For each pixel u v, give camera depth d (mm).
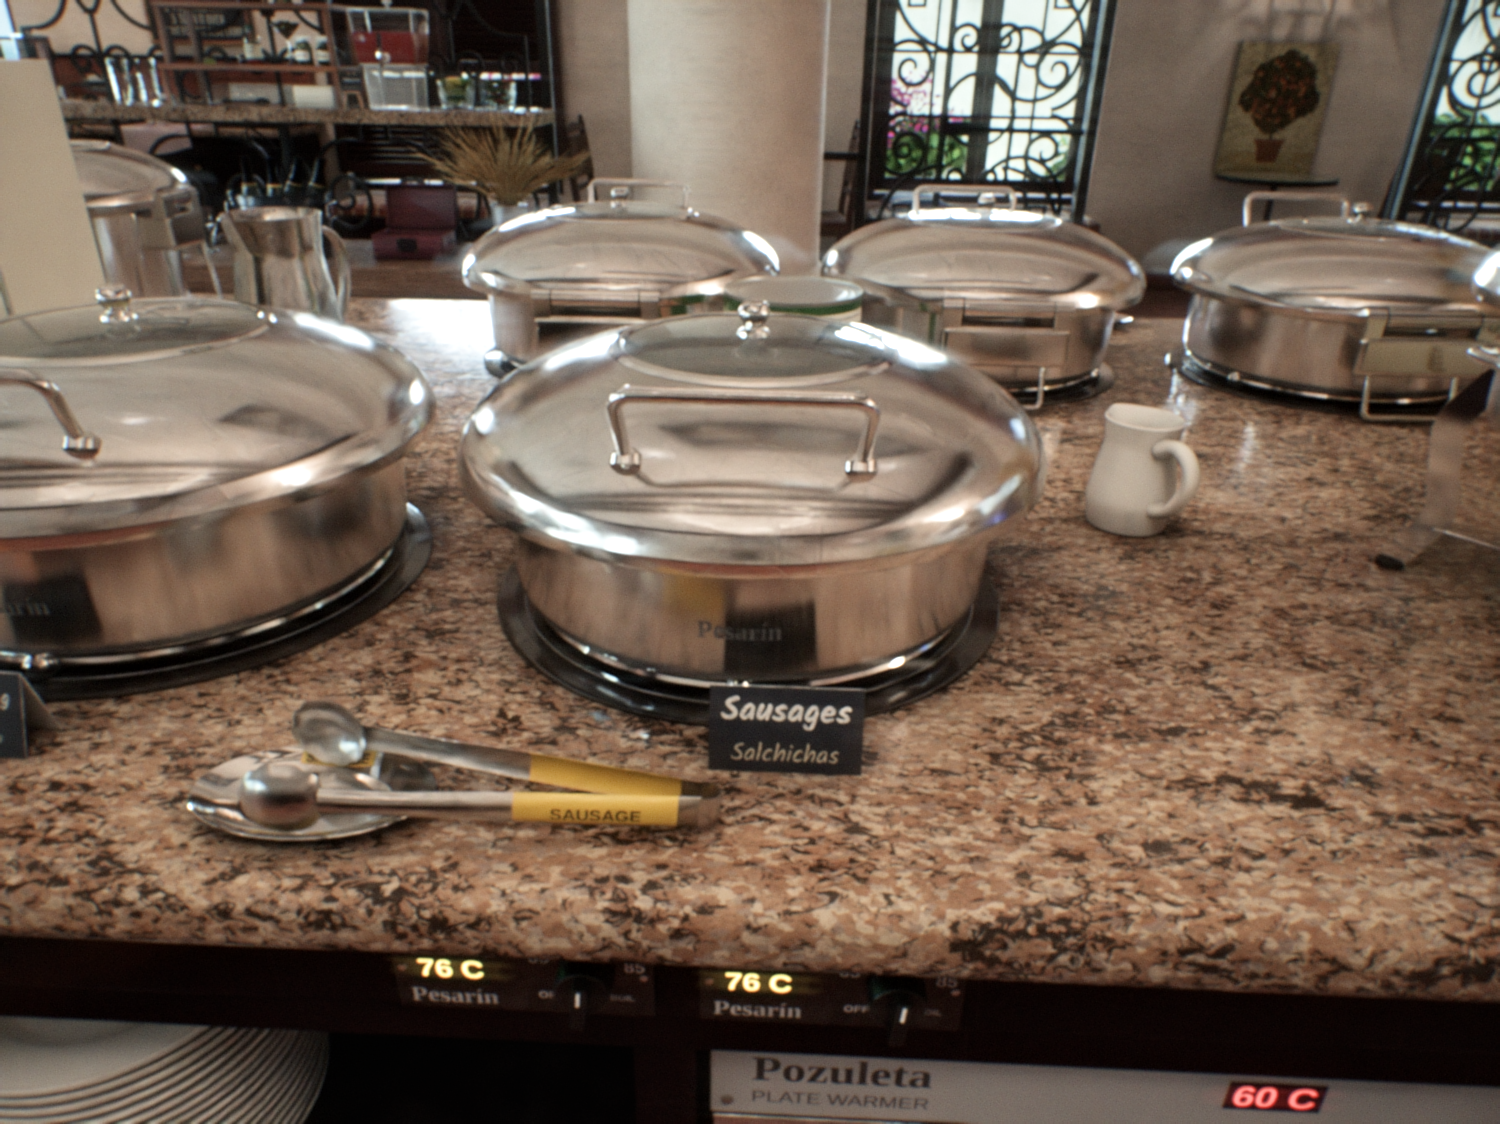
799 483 575
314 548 713
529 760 573
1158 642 741
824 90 3817
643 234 1237
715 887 515
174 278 1395
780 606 615
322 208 3700
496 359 1393
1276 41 6007
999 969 507
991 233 1238
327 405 690
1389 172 6297
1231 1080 653
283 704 653
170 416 629
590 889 513
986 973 510
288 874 519
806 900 509
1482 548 896
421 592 792
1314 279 1199
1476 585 831
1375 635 755
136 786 578
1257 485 1024
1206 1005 574
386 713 646
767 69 3553
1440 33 3794
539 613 710
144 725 630
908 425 621
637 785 569
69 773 587
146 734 622
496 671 692
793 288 1134
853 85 6208
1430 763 616
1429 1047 582
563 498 593
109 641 657
